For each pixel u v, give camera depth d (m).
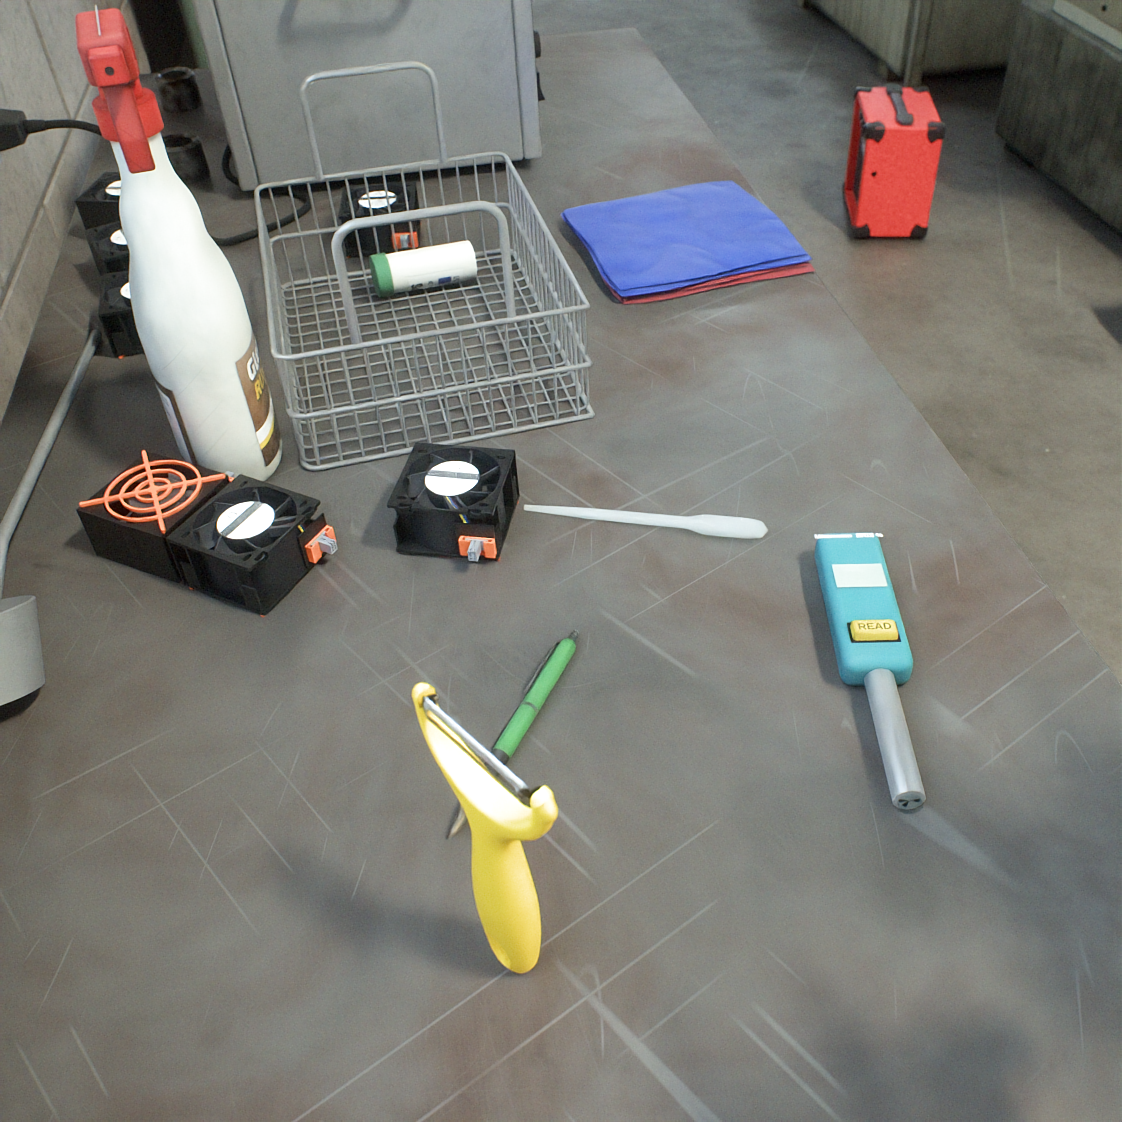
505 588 0.646
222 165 1.075
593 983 0.465
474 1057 0.443
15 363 1.015
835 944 0.475
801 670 0.593
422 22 0.976
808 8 4.187
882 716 0.547
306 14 0.951
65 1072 0.442
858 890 0.494
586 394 0.771
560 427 0.765
